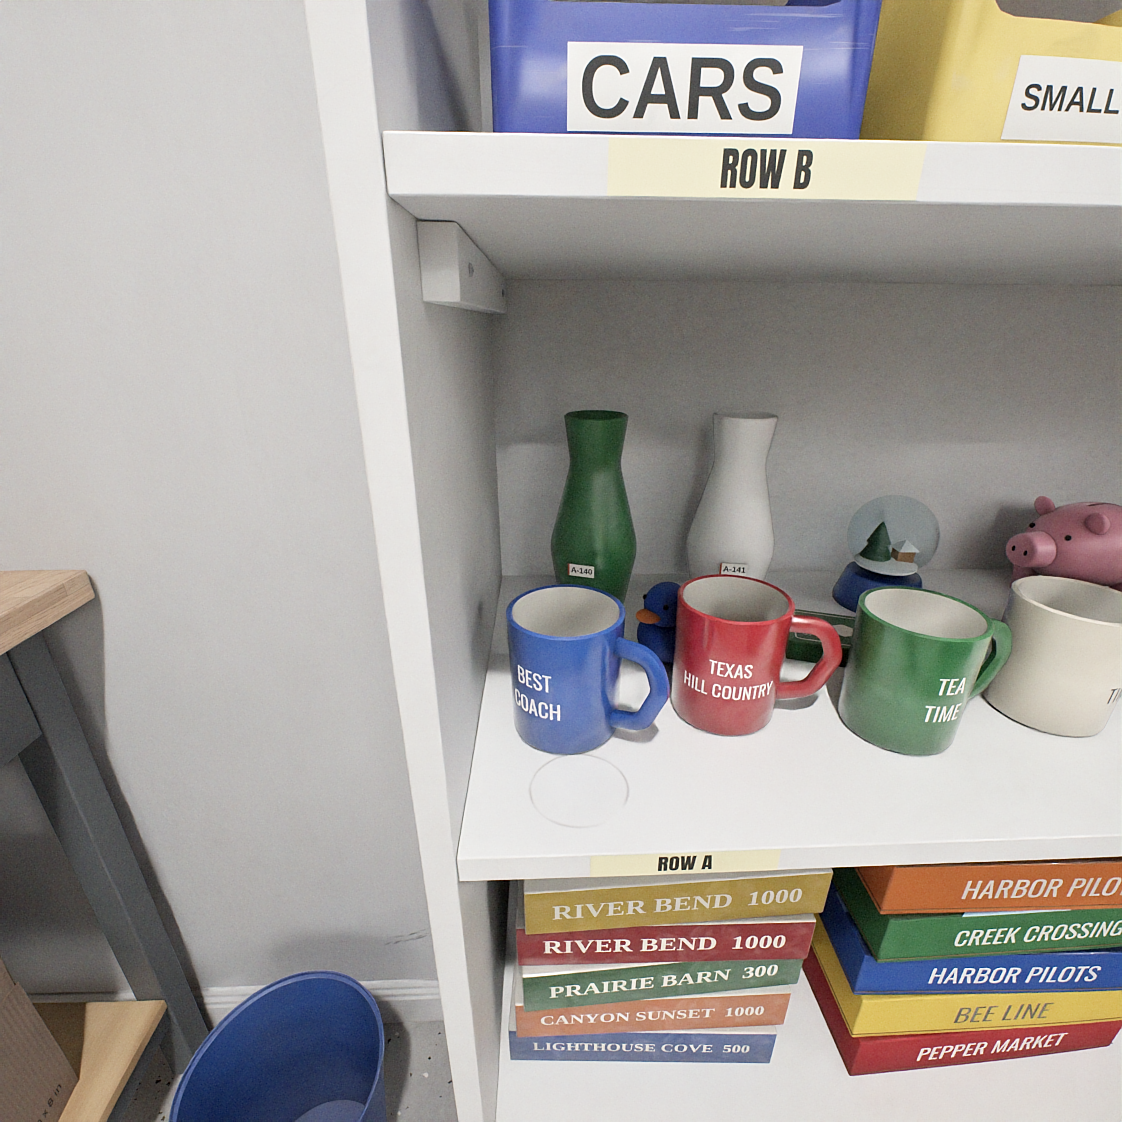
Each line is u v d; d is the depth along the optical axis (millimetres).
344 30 175
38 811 816
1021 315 592
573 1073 536
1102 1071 536
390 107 201
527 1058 542
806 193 200
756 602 443
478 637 442
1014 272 457
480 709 448
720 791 367
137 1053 799
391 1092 932
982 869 438
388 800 837
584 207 213
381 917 935
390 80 201
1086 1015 522
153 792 812
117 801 815
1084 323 598
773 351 594
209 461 633
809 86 222
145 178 528
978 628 391
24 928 908
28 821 822
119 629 709
